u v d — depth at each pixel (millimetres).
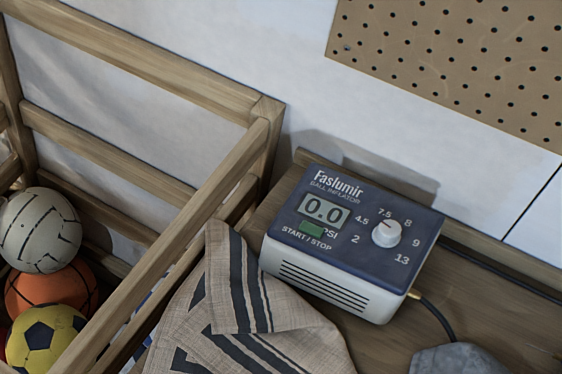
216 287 975
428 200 970
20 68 1364
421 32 757
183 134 1202
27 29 1248
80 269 1725
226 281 979
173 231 914
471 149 861
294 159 1057
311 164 935
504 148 831
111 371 1001
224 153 1172
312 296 965
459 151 874
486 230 947
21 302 1700
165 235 912
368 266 860
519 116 762
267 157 1053
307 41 888
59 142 1450
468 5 703
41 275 1685
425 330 928
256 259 989
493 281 950
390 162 959
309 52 900
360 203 900
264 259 947
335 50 845
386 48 799
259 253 1003
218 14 945
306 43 892
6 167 1556
